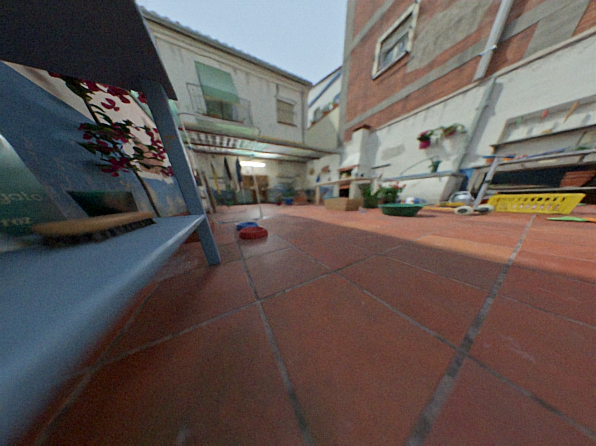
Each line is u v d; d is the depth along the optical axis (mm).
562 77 1641
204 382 168
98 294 60
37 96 431
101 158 618
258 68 4445
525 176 1977
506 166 1810
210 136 3219
